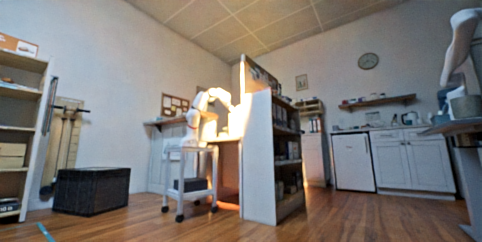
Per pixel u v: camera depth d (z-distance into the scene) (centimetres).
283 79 407.6
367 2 297.5
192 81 384.8
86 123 231.1
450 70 112.8
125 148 264.8
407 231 127.6
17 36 191.6
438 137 213.5
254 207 152.8
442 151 210.0
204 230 134.7
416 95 273.1
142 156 283.2
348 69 332.8
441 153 210.2
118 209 188.8
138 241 118.6
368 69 313.7
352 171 259.8
